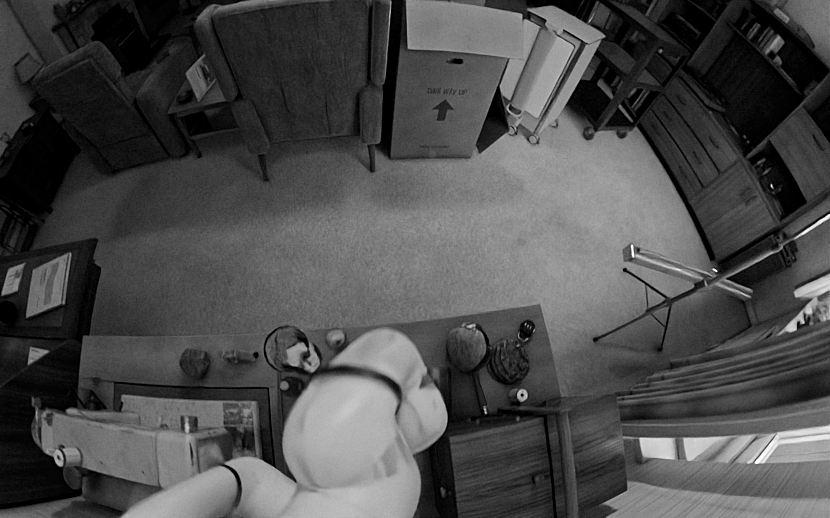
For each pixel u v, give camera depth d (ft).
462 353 1.771
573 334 4.758
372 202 5.526
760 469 0.699
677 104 5.954
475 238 5.386
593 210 5.988
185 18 9.492
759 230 4.147
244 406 1.708
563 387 4.360
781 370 0.689
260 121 4.499
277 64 3.446
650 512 0.985
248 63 3.324
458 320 2.176
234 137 6.042
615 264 5.448
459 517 1.106
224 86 3.502
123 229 4.863
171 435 0.964
